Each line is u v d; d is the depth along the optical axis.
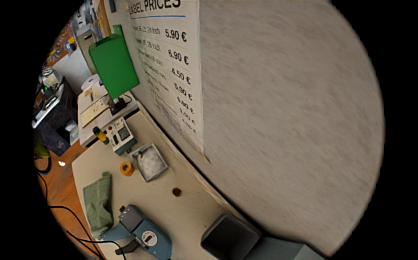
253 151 0.132
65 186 1.055
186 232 0.325
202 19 0.078
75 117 1.386
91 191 0.364
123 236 0.268
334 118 0.051
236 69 0.089
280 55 0.058
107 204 0.347
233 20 0.064
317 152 0.071
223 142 0.173
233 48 0.079
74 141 1.469
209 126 0.177
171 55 0.138
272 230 0.239
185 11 0.080
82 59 1.798
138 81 0.367
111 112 0.589
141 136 0.524
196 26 0.085
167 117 0.324
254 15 0.053
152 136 0.525
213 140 0.193
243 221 0.298
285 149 0.095
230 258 0.239
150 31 0.139
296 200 0.115
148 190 0.398
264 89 0.081
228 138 0.156
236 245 0.293
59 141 1.214
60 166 1.211
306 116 0.066
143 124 0.561
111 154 0.469
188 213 0.361
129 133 0.477
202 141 0.226
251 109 0.101
